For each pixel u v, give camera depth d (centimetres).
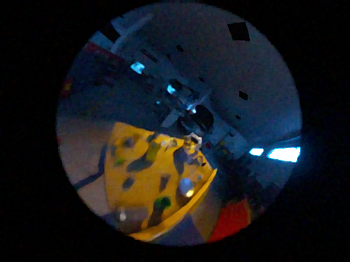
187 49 233.4
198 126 387.6
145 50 349.6
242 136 632.7
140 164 31.8
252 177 132.9
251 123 315.3
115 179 15.5
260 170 125.4
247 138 523.6
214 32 70.8
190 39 153.2
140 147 41.5
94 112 75.6
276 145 108.4
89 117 60.6
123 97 206.4
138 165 30.4
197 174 58.0
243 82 175.9
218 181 209.1
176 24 86.0
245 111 307.0
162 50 360.8
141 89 483.1
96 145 53.9
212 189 147.6
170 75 634.4
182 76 714.7
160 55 431.8
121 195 11.7
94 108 78.6
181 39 174.0
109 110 117.6
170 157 55.3
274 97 72.7
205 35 100.4
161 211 14.8
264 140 237.1
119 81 271.2
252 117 270.8
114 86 199.0
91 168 28.6
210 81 398.1
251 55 59.2
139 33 173.6
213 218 46.6
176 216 12.9
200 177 52.2
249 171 192.1
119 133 35.2
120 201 9.2
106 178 12.5
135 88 391.7
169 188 30.1
